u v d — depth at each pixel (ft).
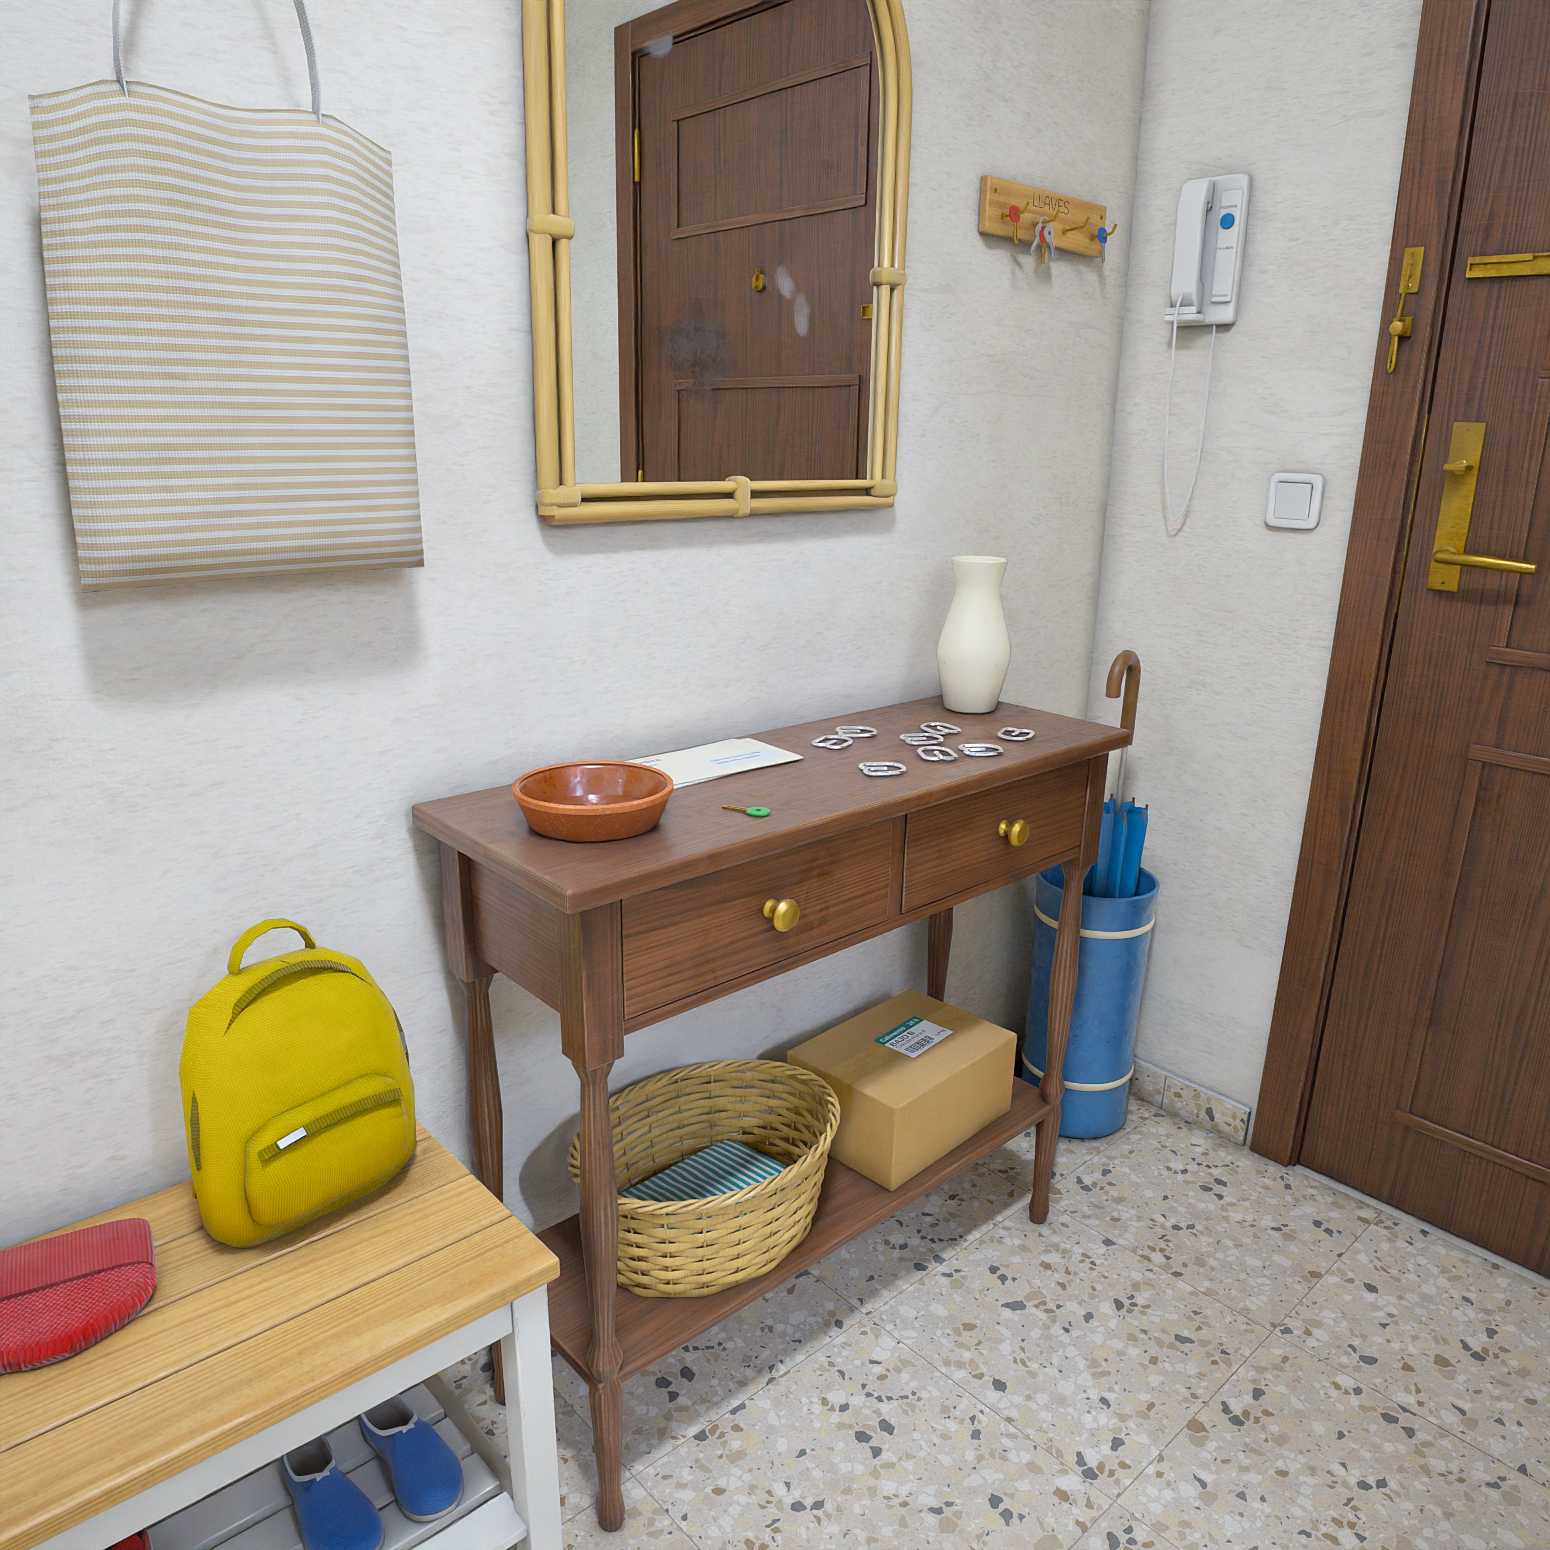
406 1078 3.680
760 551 4.802
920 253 5.027
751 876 3.789
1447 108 4.802
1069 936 5.355
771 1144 5.281
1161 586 6.299
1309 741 5.839
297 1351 3.002
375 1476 3.798
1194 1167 6.319
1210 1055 6.603
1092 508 6.366
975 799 4.540
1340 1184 6.157
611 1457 4.016
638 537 4.373
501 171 3.678
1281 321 5.548
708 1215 4.172
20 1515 2.496
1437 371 5.091
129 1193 3.621
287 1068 3.319
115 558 2.974
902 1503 4.270
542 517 4.077
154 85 2.819
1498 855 5.273
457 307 3.689
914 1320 5.187
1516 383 4.866
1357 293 5.265
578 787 3.961
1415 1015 5.675
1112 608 6.553
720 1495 4.291
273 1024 3.302
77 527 2.943
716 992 3.813
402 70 3.397
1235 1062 6.489
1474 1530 4.147
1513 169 4.716
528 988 3.773
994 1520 4.203
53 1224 3.479
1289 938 6.065
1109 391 6.224
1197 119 5.658
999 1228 5.810
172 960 3.553
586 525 4.207
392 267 3.290
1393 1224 5.854
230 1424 2.769
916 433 5.273
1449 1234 5.757
